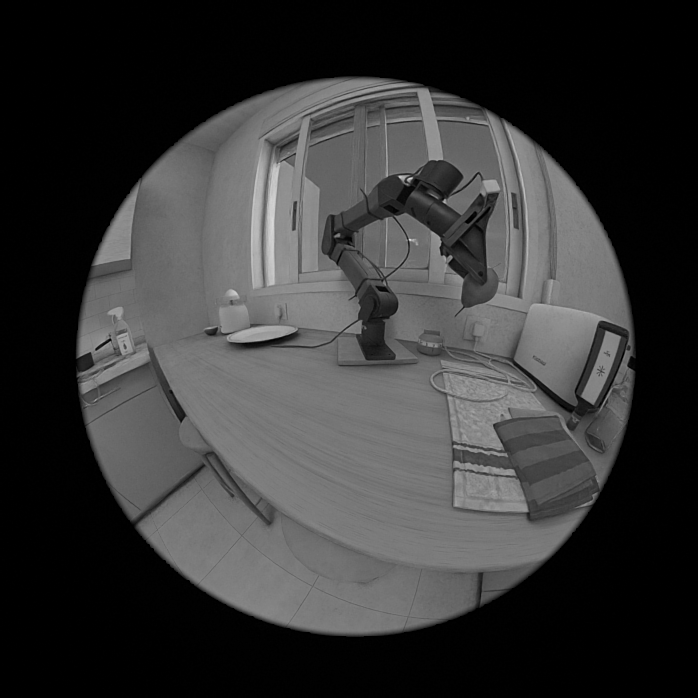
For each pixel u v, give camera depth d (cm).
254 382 25.5
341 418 18.9
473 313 42.7
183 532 28.4
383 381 27.7
